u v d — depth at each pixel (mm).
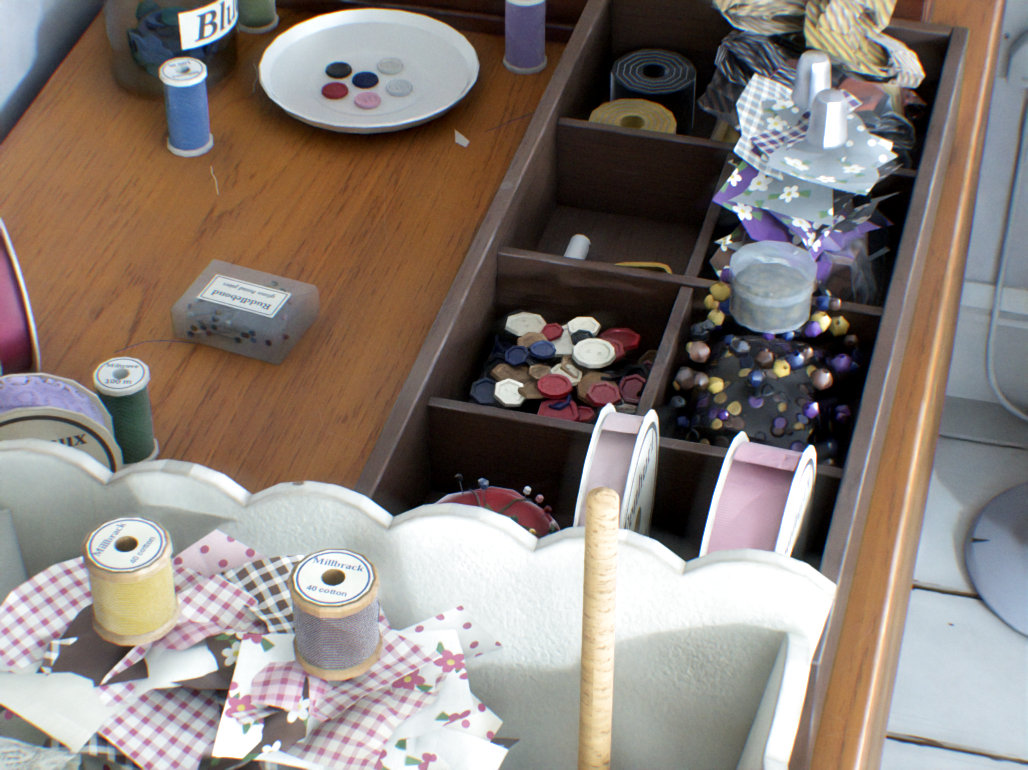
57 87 1300
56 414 973
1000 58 2081
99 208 1212
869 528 1029
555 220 1194
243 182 1230
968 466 2235
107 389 1029
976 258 2228
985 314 2248
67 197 1220
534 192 1148
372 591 758
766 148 1069
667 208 1187
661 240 1181
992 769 1948
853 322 1060
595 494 733
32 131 1266
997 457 2245
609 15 1258
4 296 1045
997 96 2115
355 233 1196
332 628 757
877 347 1017
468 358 1070
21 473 875
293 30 1316
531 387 1043
